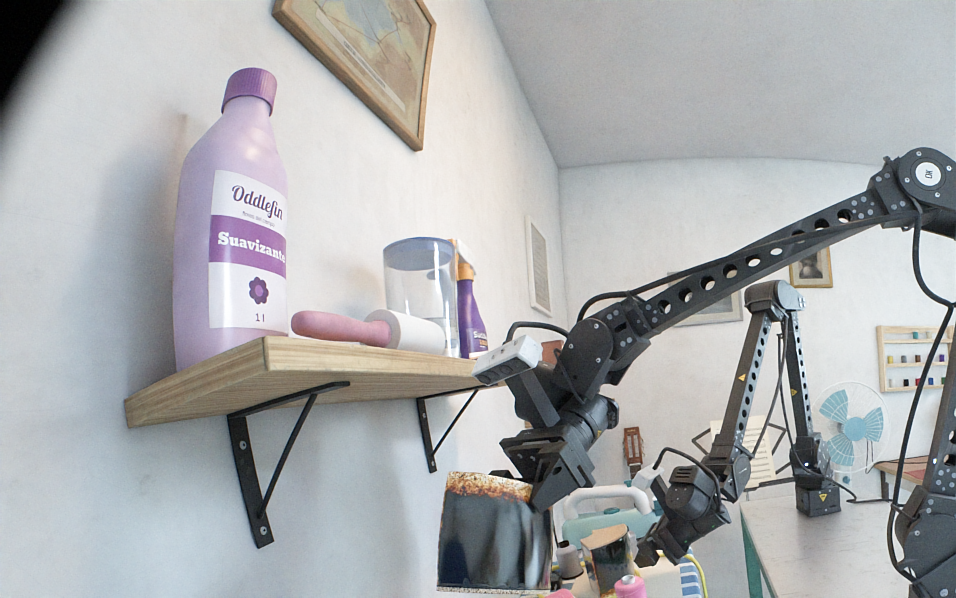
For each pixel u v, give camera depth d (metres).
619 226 1.807
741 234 1.944
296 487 0.321
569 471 0.398
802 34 0.999
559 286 1.707
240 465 0.242
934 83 1.244
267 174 0.172
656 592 0.769
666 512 0.751
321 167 0.309
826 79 1.251
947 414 0.457
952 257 2.210
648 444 2.067
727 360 2.067
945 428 0.461
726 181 1.866
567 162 1.626
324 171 0.317
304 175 0.284
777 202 1.944
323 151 0.305
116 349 0.108
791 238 0.390
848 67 1.177
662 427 2.065
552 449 0.389
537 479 0.390
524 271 1.211
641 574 0.852
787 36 1.007
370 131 0.386
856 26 0.957
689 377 2.044
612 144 1.557
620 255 1.841
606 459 2.035
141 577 0.131
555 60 0.954
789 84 1.278
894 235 2.110
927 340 2.222
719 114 1.451
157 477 0.154
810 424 1.065
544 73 1.001
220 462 0.221
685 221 1.871
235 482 0.238
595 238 1.795
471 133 0.733
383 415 0.498
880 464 2.311
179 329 0.140
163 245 0.132
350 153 0.357
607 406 0.503
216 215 0.139
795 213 1.976
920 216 0.387
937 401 2.374
